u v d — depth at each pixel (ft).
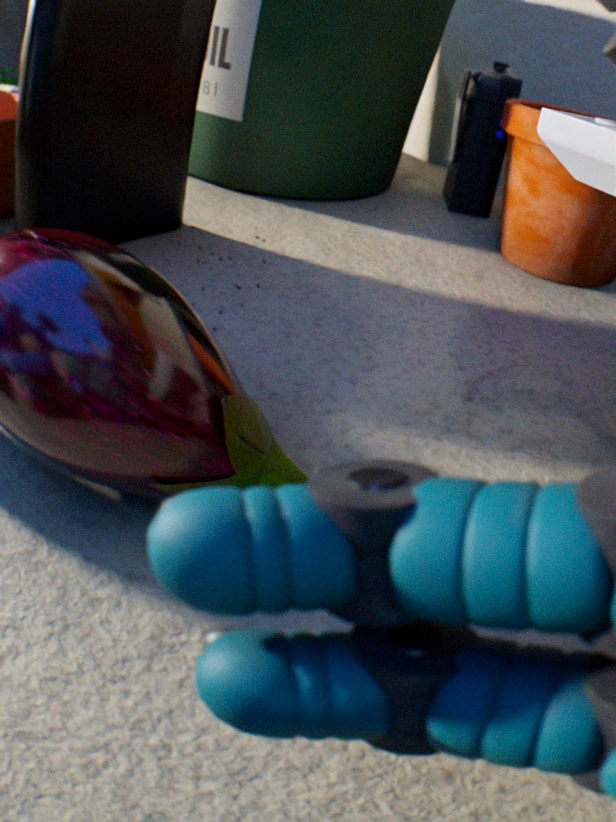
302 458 0.410
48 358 0.242
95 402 0.248
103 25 0.580
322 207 1.118
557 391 0.623
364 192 1.242
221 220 0.895
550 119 0.396
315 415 0.476
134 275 0.328
